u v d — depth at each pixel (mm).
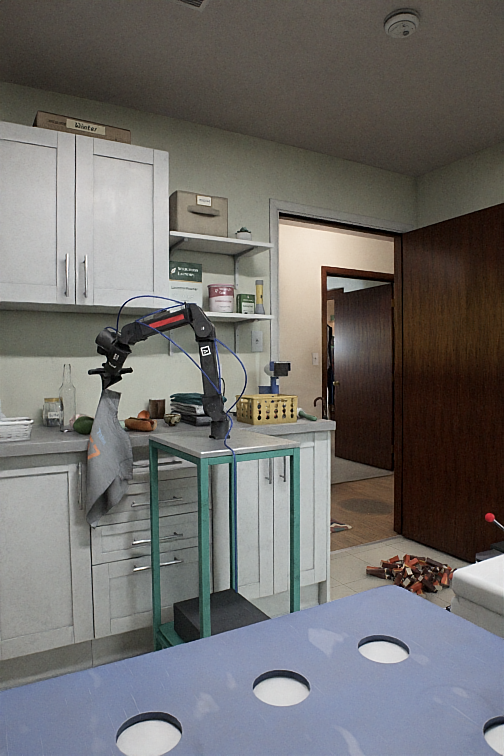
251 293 2729
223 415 1701
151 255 2145
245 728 234
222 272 2643
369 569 2681
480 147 2830
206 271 2598
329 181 2974
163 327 1652
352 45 1906
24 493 1689
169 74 2102
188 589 1989
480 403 2762
